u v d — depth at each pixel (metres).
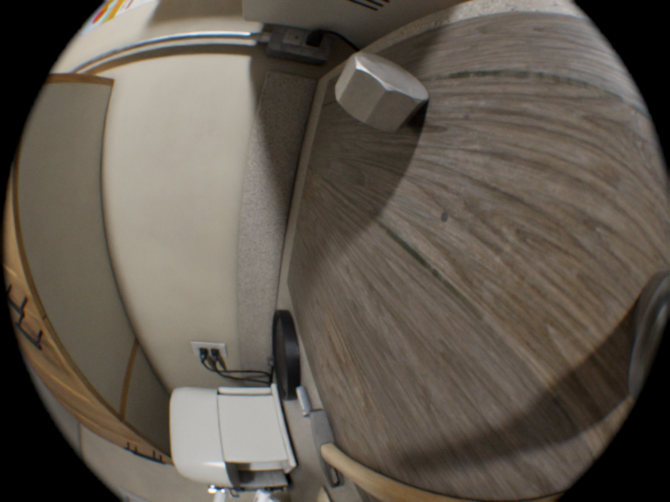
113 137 0.273
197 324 0.549
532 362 0.051
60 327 0.134
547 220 0.053
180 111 0.322
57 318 0.131
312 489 0.259
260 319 0.583
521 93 0.055
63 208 0.168
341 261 0.207
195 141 0.364
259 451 0.340
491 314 0.072
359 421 0.150
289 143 0.414
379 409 0.129
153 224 0.399
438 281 0.101
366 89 0.095
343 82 0.104
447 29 0.082
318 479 0.231
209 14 0.228
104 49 0.126
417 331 0.110
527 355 0.054
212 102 0.340
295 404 0.362
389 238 0.142
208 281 0.506
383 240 0.148
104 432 0.245
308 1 0.180
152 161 0.342
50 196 0.120
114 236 0.363
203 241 0.460
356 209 0.187
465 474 0.053
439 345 0.095
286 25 0.260
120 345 0.376
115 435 0.262
